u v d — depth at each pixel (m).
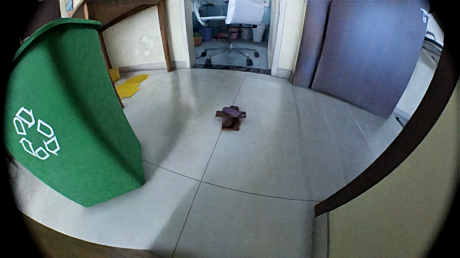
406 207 0.057
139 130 0.562
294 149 0.504
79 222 0.192
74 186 0.182
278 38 0.843
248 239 0.278
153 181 0.387
